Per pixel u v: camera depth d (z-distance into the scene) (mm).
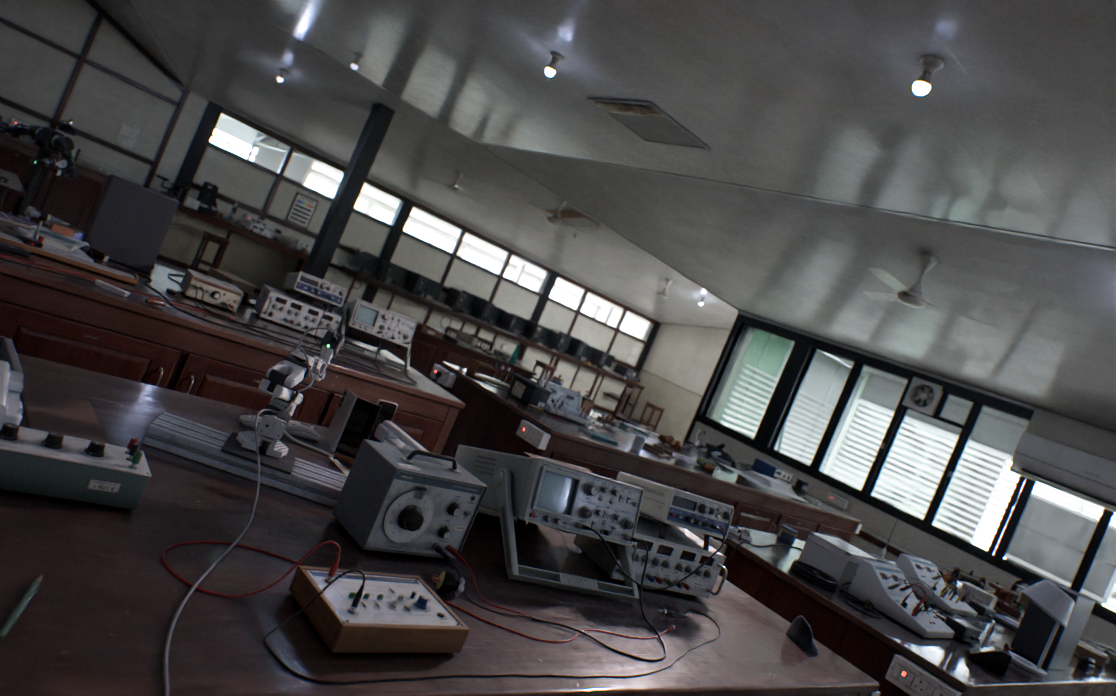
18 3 8994
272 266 11559
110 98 9783
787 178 5413
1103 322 4880
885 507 7415
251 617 1085
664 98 4881
